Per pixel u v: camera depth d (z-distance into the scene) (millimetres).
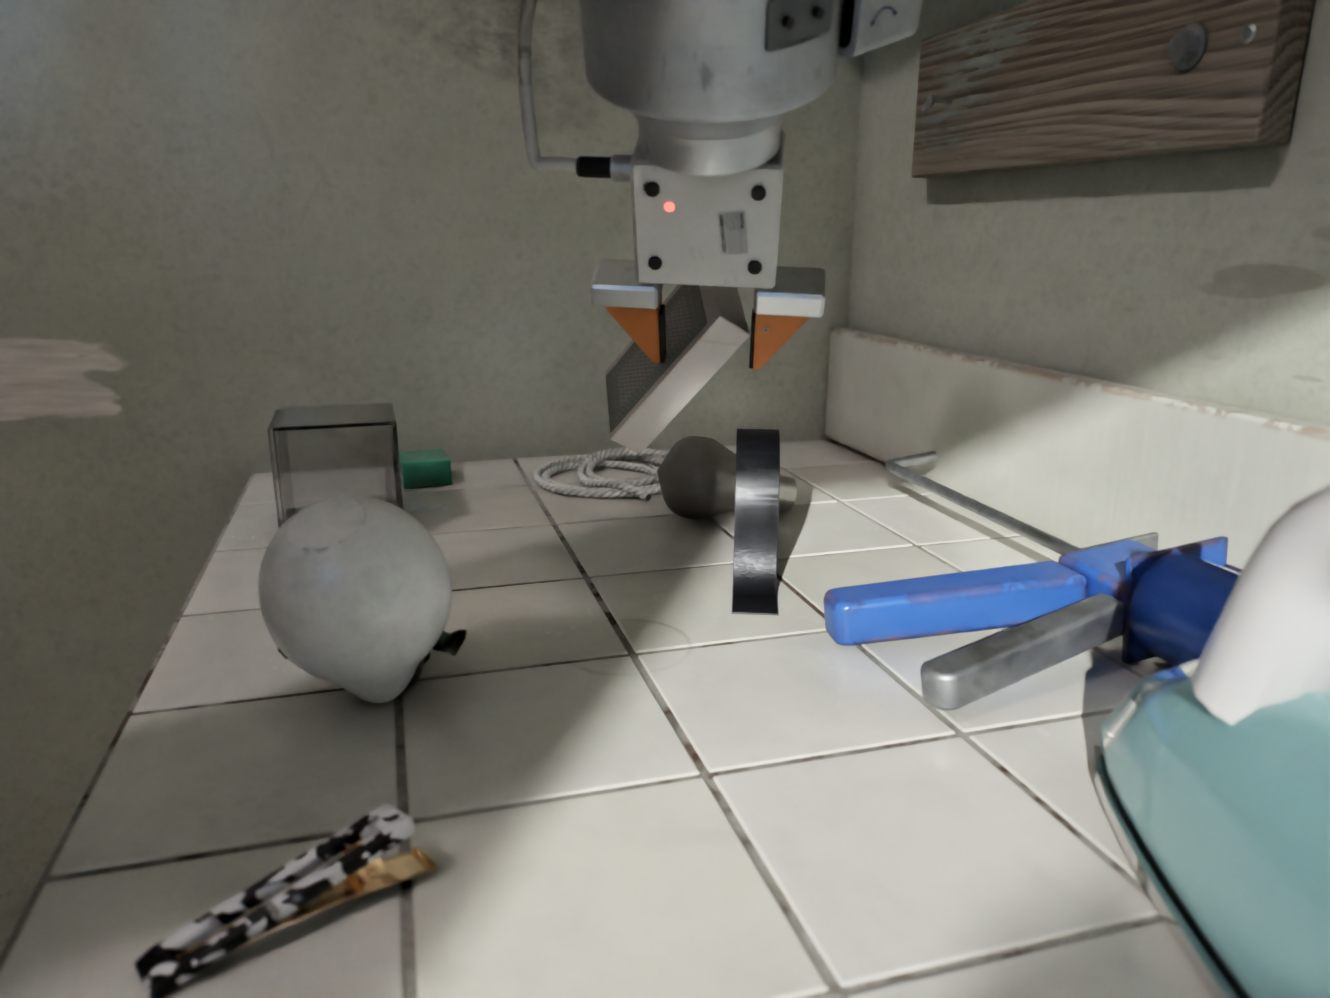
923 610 458
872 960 265
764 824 326
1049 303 636
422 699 413
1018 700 414
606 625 492
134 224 726
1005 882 297
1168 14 498
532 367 841
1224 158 497
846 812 333
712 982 257
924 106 720
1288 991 225
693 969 261
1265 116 452
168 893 291
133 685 818
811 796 342
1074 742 380
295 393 791
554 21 770
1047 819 330
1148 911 285
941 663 397
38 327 726
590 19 337
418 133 764
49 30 679
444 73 758
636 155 386
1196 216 517
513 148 787
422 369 815
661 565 581
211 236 742
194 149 723
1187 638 407
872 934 275
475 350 823
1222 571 410
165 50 701
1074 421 592
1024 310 661
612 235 829
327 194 757
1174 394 533
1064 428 601
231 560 587
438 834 320
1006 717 399
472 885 295
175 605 810
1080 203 601
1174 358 538
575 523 665
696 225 399
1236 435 479
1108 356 587
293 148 742
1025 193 651
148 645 812
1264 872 240
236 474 795
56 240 714
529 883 296
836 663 449
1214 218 506
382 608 362
